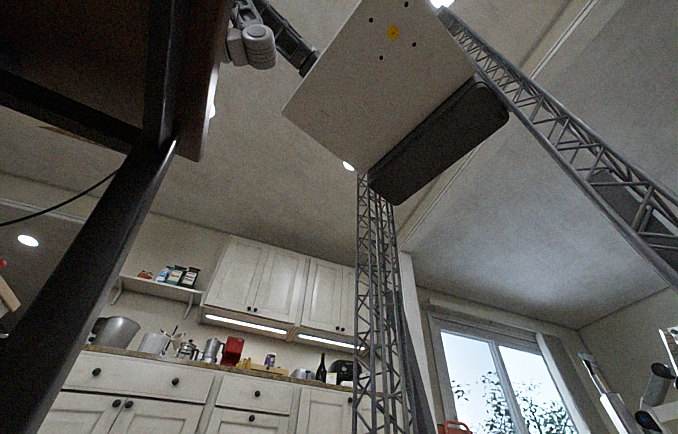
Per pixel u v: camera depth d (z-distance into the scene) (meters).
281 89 2.151
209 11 0.285
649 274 3.472
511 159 2.491
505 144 2.399
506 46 1.930
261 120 2.316
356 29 0.734
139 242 2.754
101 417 1.428
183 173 2.675
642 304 3.795
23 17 0.306
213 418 1.572
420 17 0.715
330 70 0.800
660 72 2.032
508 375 3.390
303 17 1.850
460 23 1.126
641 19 1.839
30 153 2.586
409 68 0.792
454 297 3.876
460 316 3.689
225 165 2.606
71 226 2.694
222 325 2.512
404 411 0.588
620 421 2.344
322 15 1.840
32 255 3.529
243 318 2.421
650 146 2.389
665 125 2.274
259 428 1.624
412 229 2.801
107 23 0.299
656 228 0.466
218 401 1.628
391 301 0.804
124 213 0.282
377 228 0.909
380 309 0.709
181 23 0.271
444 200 2.504
